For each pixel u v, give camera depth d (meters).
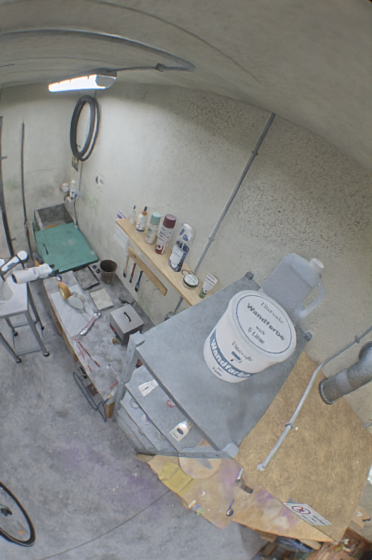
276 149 0.623
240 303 0.490
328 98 0.183
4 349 1.765
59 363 1.966
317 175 0.561
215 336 0.522
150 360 0.518
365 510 0.551
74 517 0.966
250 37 0.113
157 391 0.791
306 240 0.685
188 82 0.569
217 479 1.039
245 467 0.444
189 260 1.170
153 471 1.497
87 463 1.415
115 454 1.575
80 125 1.587
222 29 0.113
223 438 0.434
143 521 1.156
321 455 0.503
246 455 0.471
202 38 0.155
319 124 0.358
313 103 0.246
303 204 0.643
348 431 0.592
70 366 1.997
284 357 0.422
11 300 1.307
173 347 0.566
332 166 0.508
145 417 0.882
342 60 0.069
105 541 0.873
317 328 0.755
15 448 1.192
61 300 1.519
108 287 1.770
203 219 1.002
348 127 0.243
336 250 0.612
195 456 0.545
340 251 0.601
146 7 0.074
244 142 0.697
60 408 1.671
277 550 0.959
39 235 1.856
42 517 0.818
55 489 1.102
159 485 1.478
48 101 1.282
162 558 0.856
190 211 1.039
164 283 1.410
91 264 1.871
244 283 0.866
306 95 0.228
